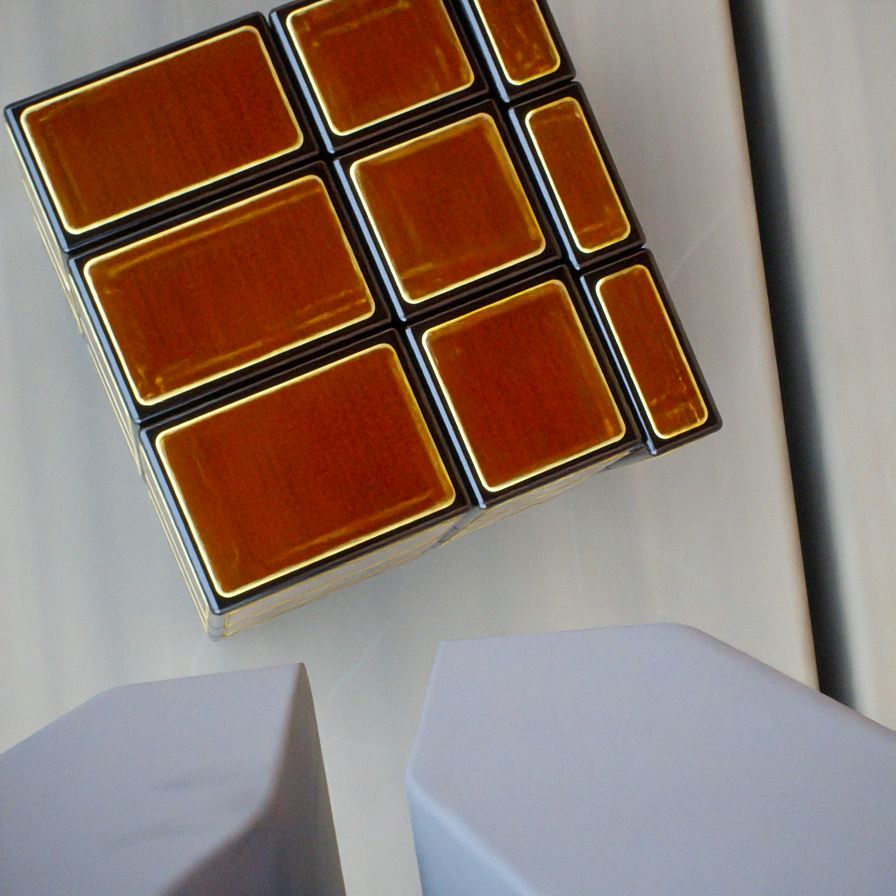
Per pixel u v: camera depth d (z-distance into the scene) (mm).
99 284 252
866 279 323
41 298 309
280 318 254
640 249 261
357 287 255
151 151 255
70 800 126
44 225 267
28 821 124
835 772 118
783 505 319
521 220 258
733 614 316
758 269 322
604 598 314
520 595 313
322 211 256
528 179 259
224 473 251
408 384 255
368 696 309
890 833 110
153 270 253
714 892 106
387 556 271
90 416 308
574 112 260
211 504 251
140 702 142
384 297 256
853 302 323
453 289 257
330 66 258
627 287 260
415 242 257
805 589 319
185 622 307
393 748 309
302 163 257
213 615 252
